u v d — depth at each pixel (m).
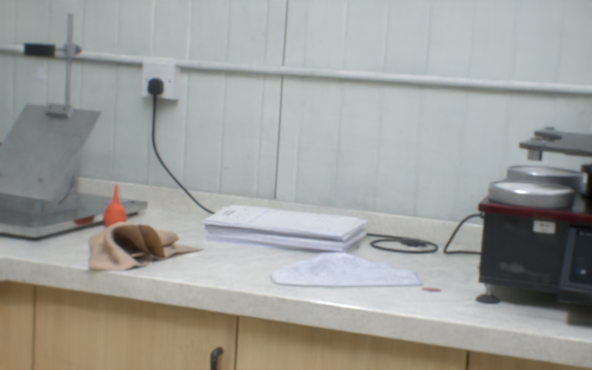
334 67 2.568
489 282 1.979
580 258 1.872
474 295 2.041
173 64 2.656
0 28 2.829
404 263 2.278
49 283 2.086
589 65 2.391
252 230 2.353
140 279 2.025
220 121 2.673
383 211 2.574
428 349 1.898
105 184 2.771
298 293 1.969
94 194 2.686
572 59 2.400
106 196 2.669
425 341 1.871
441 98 2.499
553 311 1.960
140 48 2.715
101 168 2.788
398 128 2.539
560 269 1.940
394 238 2.534
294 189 2.636
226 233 2.361
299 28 2.583
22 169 2.419
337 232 2.310
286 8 2.588
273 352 1.989
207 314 2.020
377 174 2.568
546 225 1.937
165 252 2.201
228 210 2.486
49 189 2.363
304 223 2.387
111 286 2.045
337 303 1.917
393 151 2.549
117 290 2.042
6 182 2.405
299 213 2.507
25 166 2.423
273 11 2.597
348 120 2.573
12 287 2.143
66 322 2.115
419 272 2.203
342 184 2.597
